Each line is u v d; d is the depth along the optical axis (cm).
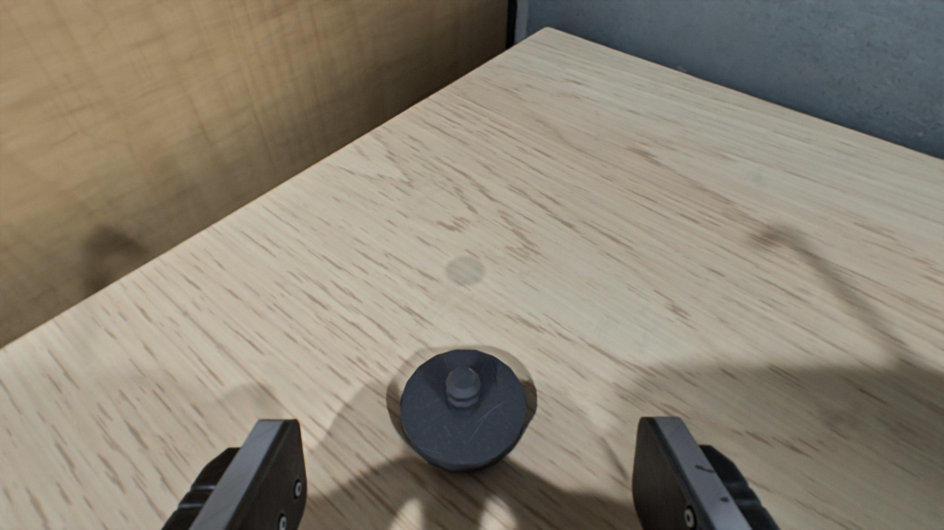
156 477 12.3
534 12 29.0
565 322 15.2
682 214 18.3
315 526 11.6
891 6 19.4
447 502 11.9
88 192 17.0
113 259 18.7
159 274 16.4
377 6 22.3
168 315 15.4
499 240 17.4
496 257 16.9
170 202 19.3
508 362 14.3
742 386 13.9
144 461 12.6
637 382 13.9
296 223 18.0
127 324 15.2
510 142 21.1
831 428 13.1
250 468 9.0
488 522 11.7
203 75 18.0
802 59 22.1
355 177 19.6
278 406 13.5
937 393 13.8
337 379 14.0
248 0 18.0
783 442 12.9
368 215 18.2
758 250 17.1
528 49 26.3
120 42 15.7
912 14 19.1
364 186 19.3
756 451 12.7
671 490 9.0
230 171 20.6
